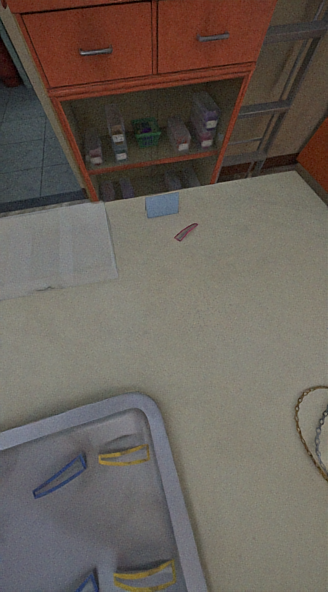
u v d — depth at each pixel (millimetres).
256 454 153
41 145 1733
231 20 522
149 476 148
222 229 258
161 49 545
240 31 544
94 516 139
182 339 195
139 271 233
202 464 151
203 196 288
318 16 733
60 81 563
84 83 584
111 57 540
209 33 536
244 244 245
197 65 593
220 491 144
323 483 144
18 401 175
